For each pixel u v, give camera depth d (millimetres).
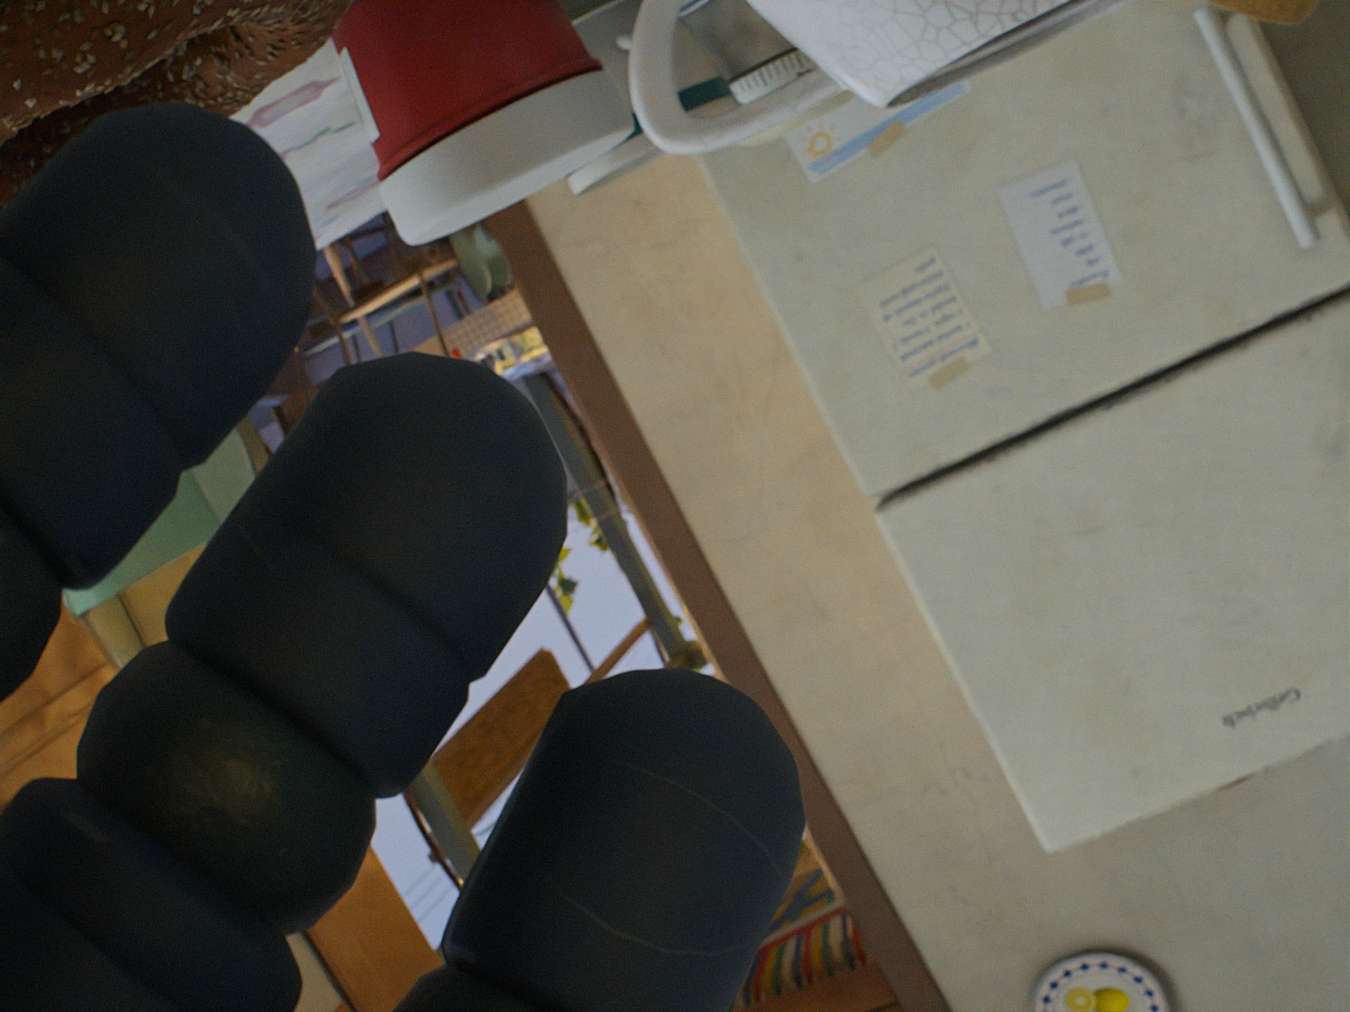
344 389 77
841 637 2749
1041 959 2855
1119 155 1885
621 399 2682
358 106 418
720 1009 80
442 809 6363
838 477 2686
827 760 2803
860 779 2805
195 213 62
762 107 400
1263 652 2005
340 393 77
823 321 1960
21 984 62
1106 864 2802
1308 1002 2831
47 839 65
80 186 61
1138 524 1983
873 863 2840
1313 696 2013
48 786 67
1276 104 1856
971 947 2862
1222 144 1872
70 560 61
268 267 65
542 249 2635
